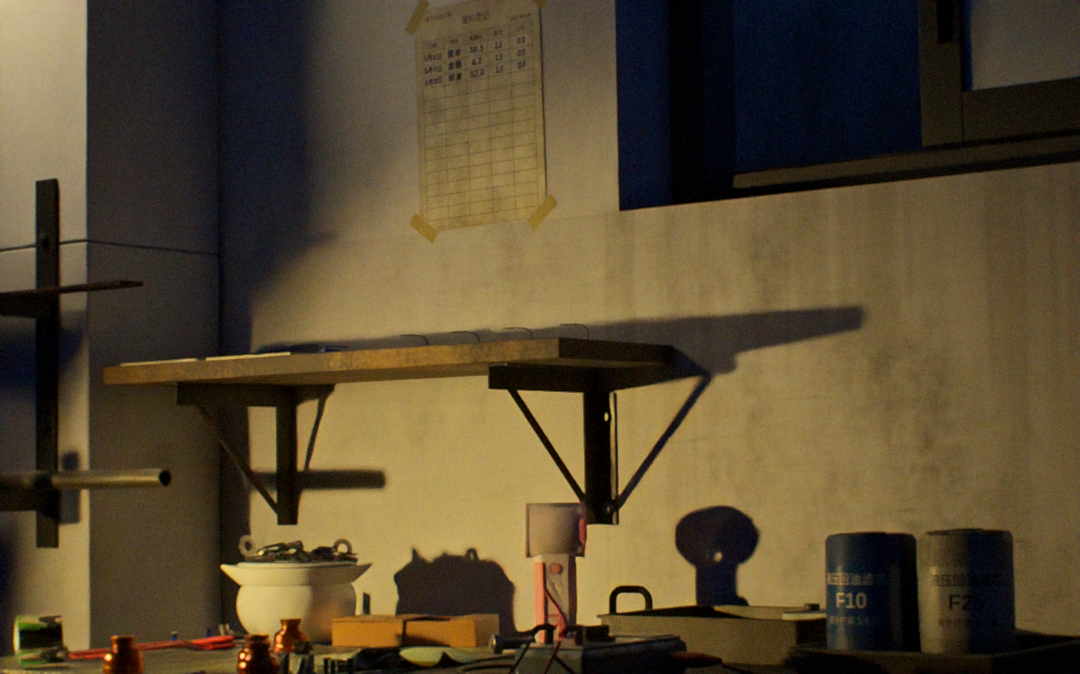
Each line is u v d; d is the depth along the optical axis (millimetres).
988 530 2249
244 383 2935
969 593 2107
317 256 3018
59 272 2965
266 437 3062
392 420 2923
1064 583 2340
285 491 3014
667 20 2828
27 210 3011
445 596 2854
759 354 2582
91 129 2950
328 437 2991
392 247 2936
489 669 2324
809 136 5407
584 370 2683
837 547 2193
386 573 2917
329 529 2982
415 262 2911
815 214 2545
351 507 2960
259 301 3082
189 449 3064
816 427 2532
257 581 2703
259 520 3063
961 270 2429
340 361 2661
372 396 2946
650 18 2796
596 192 2736
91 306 2933
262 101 3096
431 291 2892
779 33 5472
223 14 3151
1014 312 2389
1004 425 2390
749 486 2583
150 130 3037
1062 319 2355
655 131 2791
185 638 3038
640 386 2683
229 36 3141
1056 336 2358
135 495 2978
